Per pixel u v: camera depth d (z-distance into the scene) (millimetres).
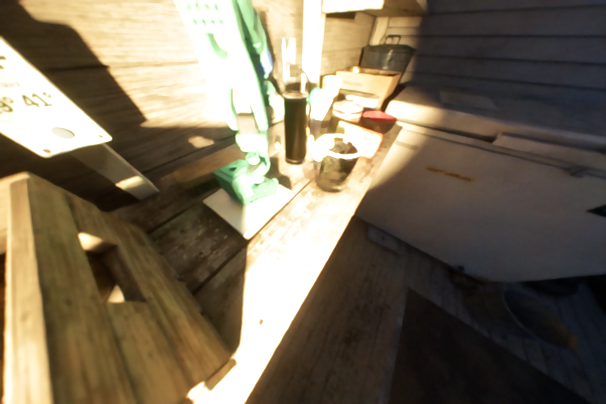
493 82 751
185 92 317
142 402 66
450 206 698
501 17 637
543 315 711
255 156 232
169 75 285
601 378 701
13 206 107
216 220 256
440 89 723
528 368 719
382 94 635
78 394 54
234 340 155
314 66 494
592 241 496
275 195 274
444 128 544
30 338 61
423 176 685
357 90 684
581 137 387
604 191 421
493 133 472
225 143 452
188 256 213
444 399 653
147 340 91
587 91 628
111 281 171
